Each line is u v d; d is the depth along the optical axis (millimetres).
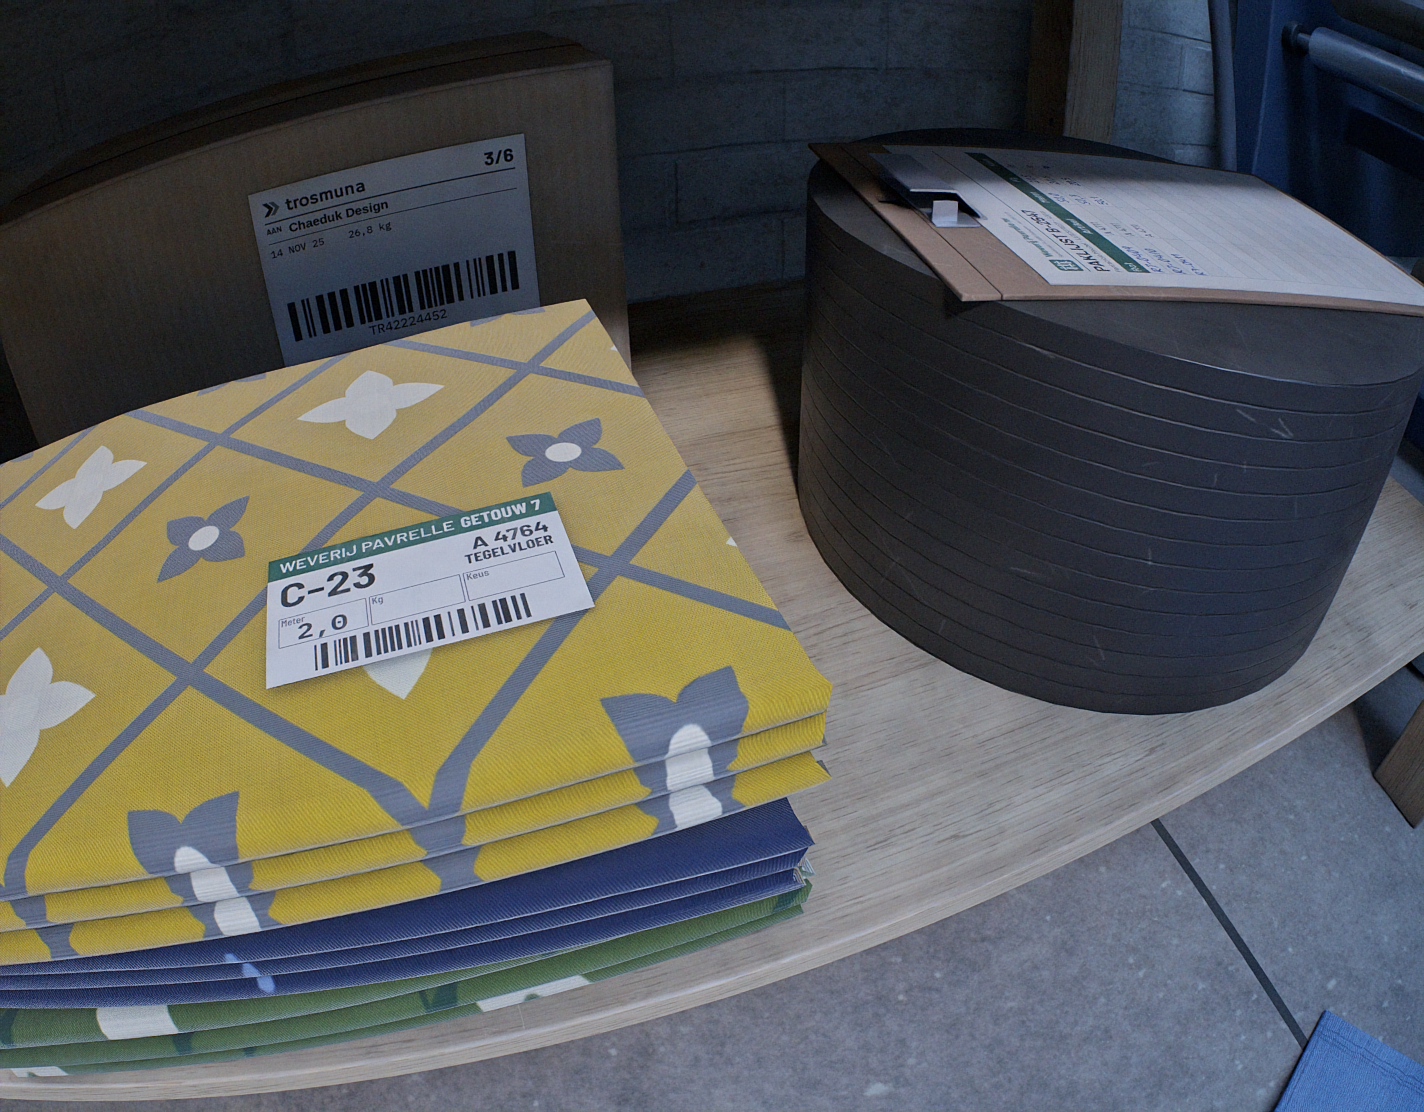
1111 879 549
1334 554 360
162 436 352
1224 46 671
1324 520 336
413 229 477
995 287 328
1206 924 510
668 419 619
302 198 439
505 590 268
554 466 324
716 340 709
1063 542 364
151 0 522
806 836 267
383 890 230
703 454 586
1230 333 314
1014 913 537
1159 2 816
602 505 306
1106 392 316
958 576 408
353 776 219
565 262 528
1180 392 302
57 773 209
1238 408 299
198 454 338
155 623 262
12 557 291
